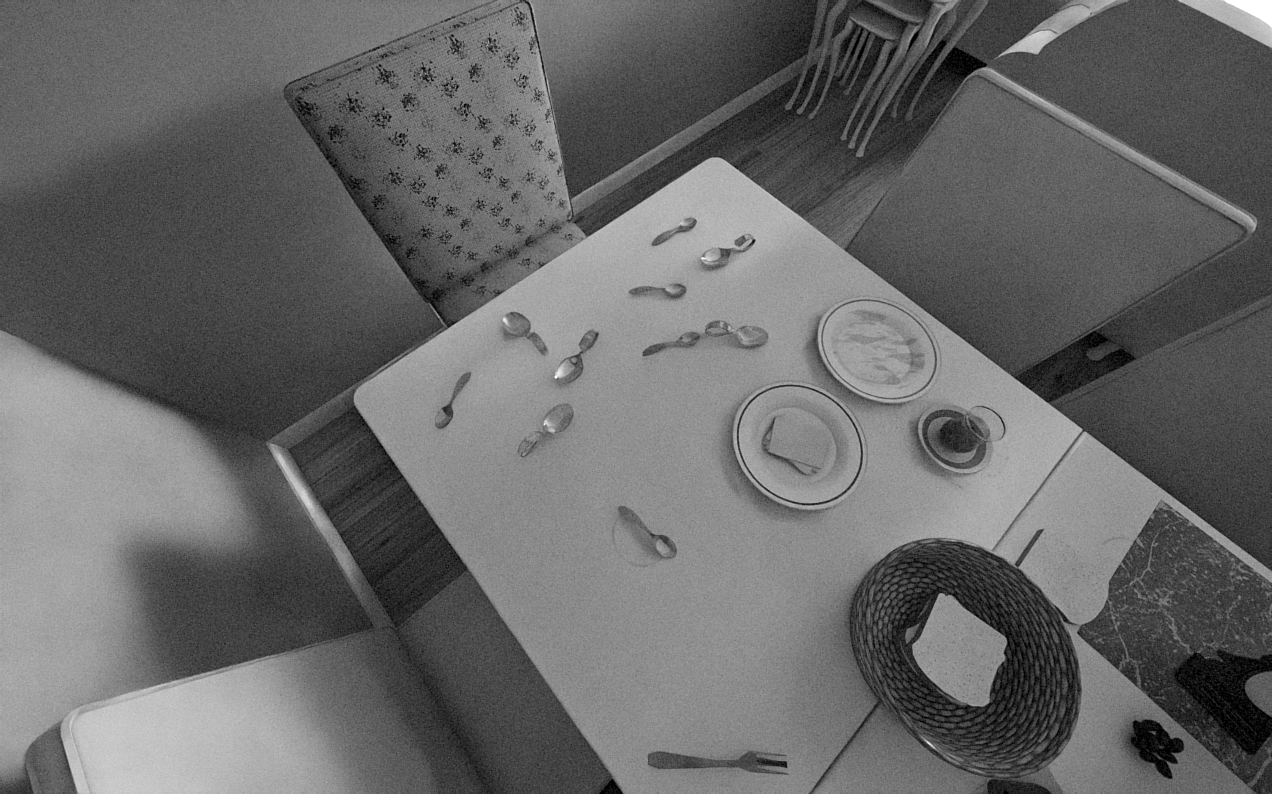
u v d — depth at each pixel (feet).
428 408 2.475
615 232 2.999
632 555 2.189
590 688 1.967
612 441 2.418
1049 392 5.352
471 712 2.729
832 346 2.615
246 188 3.014
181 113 2.554
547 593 2.115
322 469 4.826
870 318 2.732
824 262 2.930
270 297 3.644
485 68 2.978
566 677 1.982
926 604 2.063
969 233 3.095
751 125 7.141
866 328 2.714
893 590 2.124
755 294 2.819
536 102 3.356
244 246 3.253
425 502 2.273
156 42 2.310
